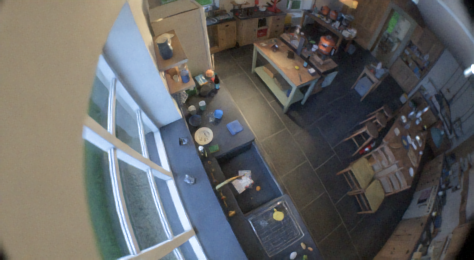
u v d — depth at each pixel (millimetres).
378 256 1171
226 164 1748
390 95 3125
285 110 2756
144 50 819
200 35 1674
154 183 848
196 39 1697
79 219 74
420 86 2284
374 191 1581
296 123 2736
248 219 1232
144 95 1103
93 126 446
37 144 57
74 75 130
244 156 1790
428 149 2087
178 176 1261
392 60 3326
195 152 1370
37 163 52
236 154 1769
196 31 1606
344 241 1607
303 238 1095
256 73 3401
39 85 66
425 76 1991
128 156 675
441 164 1109
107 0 264
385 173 1575
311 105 2934
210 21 3132
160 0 2679
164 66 1088
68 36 113
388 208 1697
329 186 2124
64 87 107
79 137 120
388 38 4384
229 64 3579
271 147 2525
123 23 611
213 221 1073
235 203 1311
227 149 1579
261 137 2621
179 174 1270
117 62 774
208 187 1214
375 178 1798
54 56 88
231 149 1578
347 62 3754
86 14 159
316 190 2117
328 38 1985
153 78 1025
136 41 742
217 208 1126
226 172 1702
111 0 297
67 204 69
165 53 1065
